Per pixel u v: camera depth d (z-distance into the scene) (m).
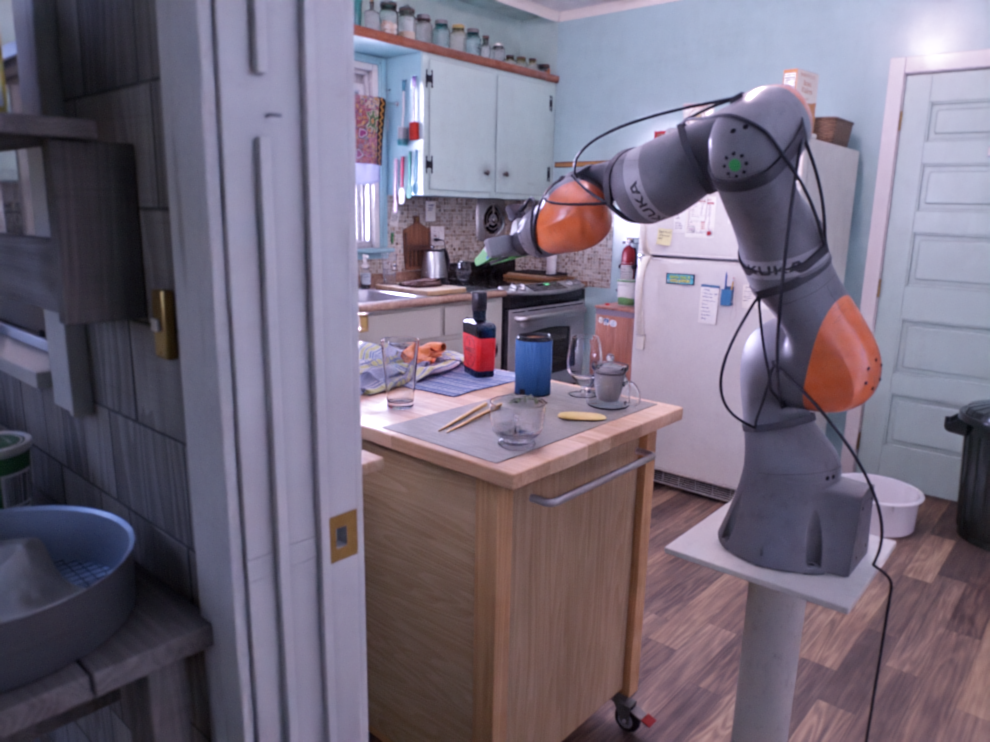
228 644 0.819
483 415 1.638
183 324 0.772
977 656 2.295
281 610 0.828
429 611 1.537
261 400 0.774
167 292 0.804
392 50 3.823
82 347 1.000
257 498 0.789
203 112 0.684
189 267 0.744
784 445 1.293
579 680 1.735
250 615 0.807
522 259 5.091
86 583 0.910
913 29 3.356
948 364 3.481
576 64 4.574
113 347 0.948
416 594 1.558
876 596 2.658
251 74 0.707
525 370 1.796
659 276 3.481
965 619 2.510
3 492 1.016
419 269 4.465
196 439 0.793
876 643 2.361
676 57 4.137
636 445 1.761
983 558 2.970
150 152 0.798
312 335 0.801
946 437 3.534
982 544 3.050
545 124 4.662
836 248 3.481
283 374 0.789
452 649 1.507
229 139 0.701
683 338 3.447
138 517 0.980
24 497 1.048
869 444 3.770
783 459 1.287
